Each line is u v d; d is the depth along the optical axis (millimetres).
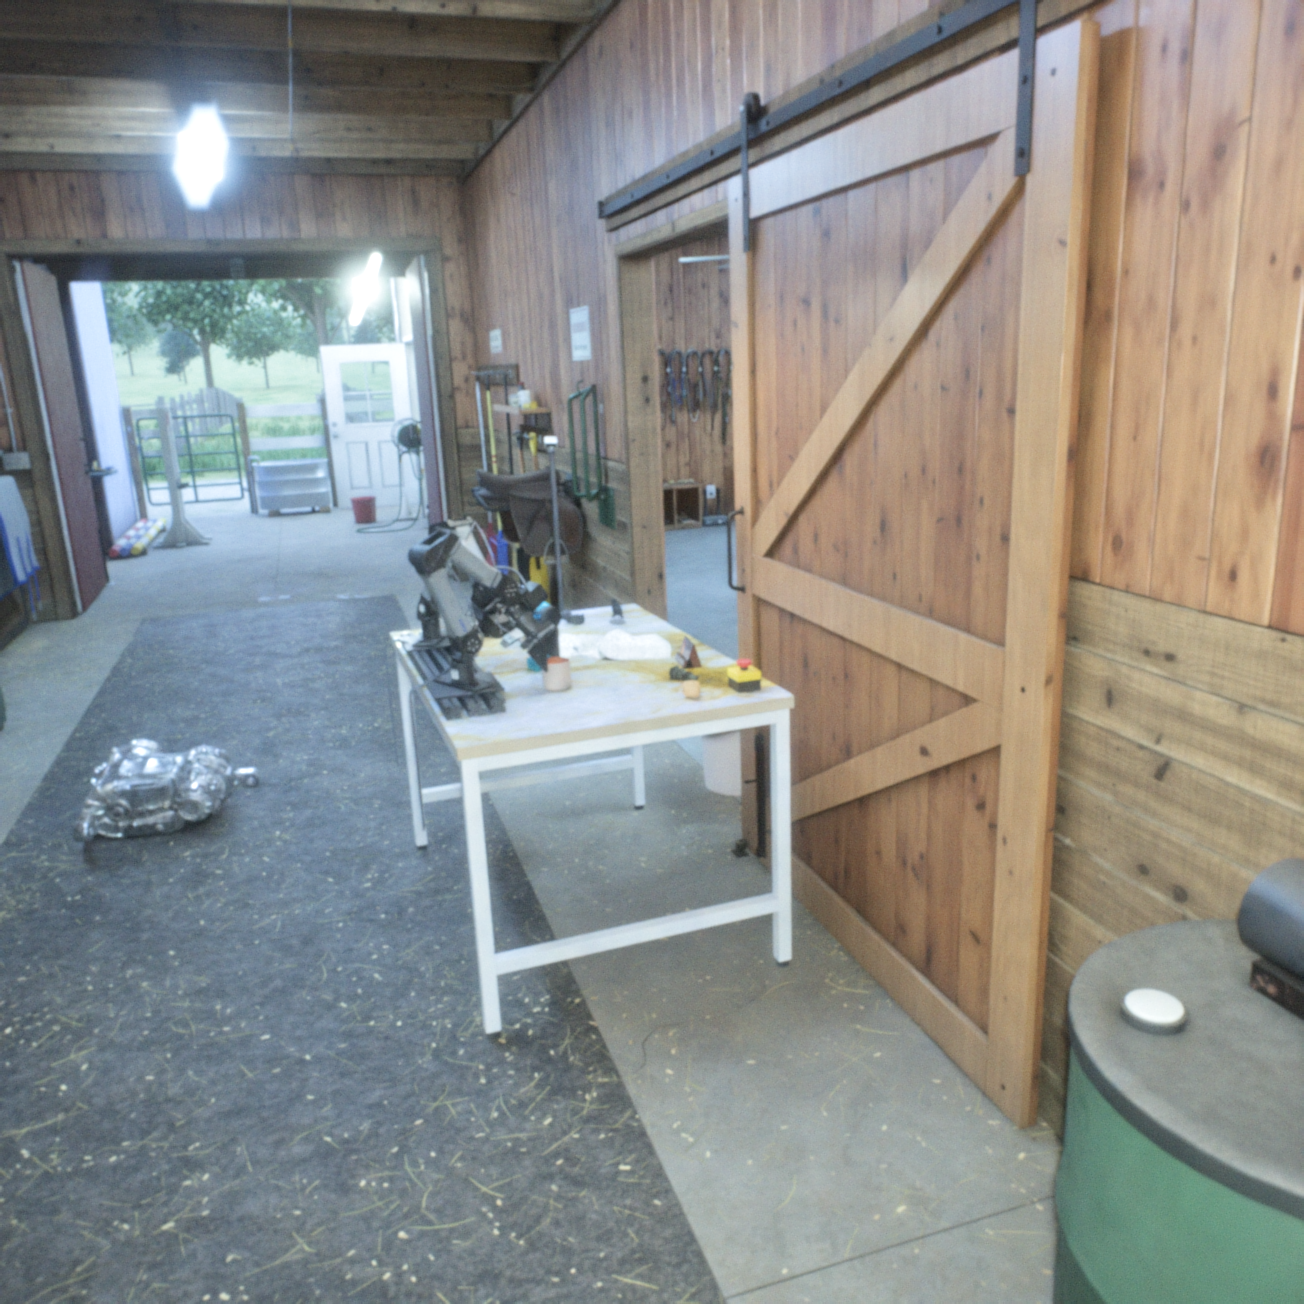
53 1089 2677
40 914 3570
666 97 3912
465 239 8332
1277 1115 1161
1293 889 1335
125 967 3226
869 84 2561
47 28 4438
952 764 2506
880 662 2776
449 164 7848
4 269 7432
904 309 2438
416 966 3165
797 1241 2124
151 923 3481
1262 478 1664
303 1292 2052
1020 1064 2344
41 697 6081
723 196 3525
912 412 2493
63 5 4436
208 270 10750
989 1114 2455
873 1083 2576
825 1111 2487
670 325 11041
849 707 2973
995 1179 2262
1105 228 1918
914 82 2385
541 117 5699
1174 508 1840
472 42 4941
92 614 8242
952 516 2387
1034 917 2245
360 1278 2079
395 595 8483
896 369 2538
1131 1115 1184
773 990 2972
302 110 5866
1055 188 1920
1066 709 2171
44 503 7838
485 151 7070
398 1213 2236
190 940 3365
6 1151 2465
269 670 6451
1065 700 2171
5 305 7482
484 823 4146
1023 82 1953
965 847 2494
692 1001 2936
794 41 2939
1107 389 1960
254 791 4563
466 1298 2024
